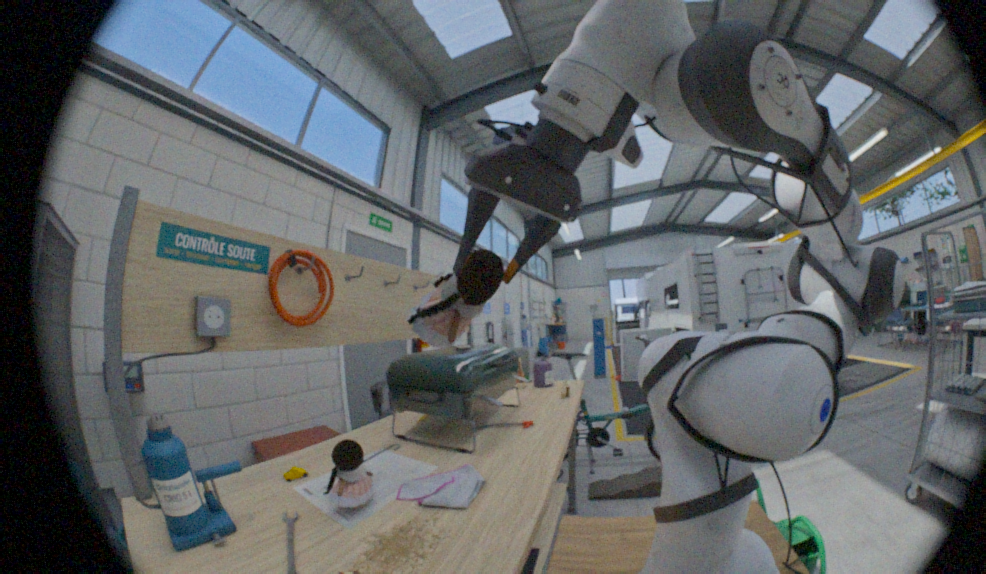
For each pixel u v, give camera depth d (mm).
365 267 877
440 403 694
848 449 888
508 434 796
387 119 2709
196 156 824
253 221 1298
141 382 443
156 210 229
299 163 1694
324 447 581
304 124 1680
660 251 11723
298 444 1216
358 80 2183
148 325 211
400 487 464
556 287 12575
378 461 566
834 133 124
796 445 113
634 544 315
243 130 1089
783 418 121
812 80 2474
